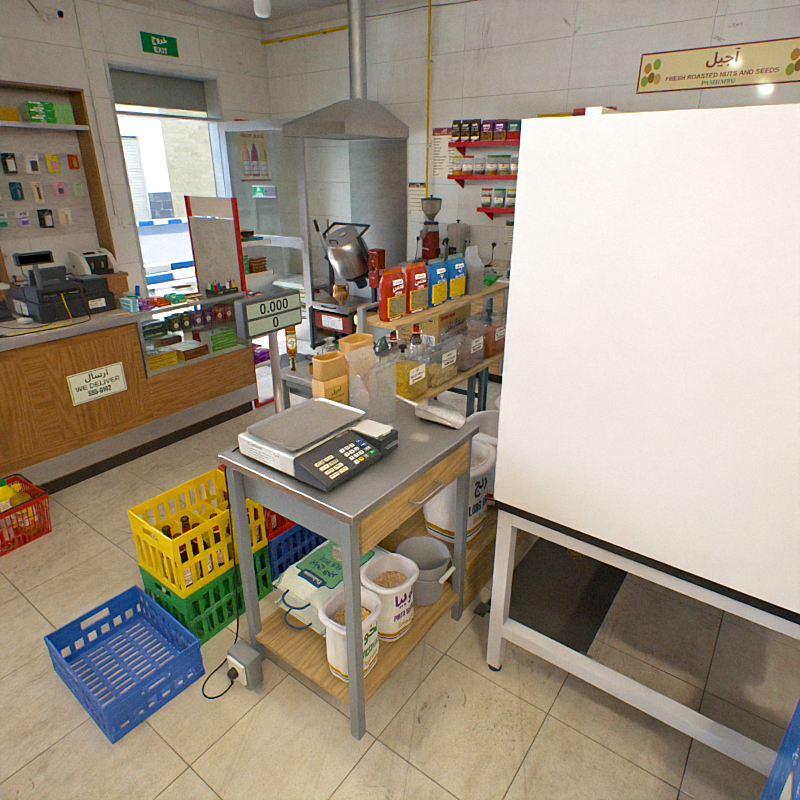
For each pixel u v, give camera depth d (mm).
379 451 1617
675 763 1645
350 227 5037
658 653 2019
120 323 3044
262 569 2243
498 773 1618
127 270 4944
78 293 3020
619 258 1247
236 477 1683
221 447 3514
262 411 4035
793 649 2035
